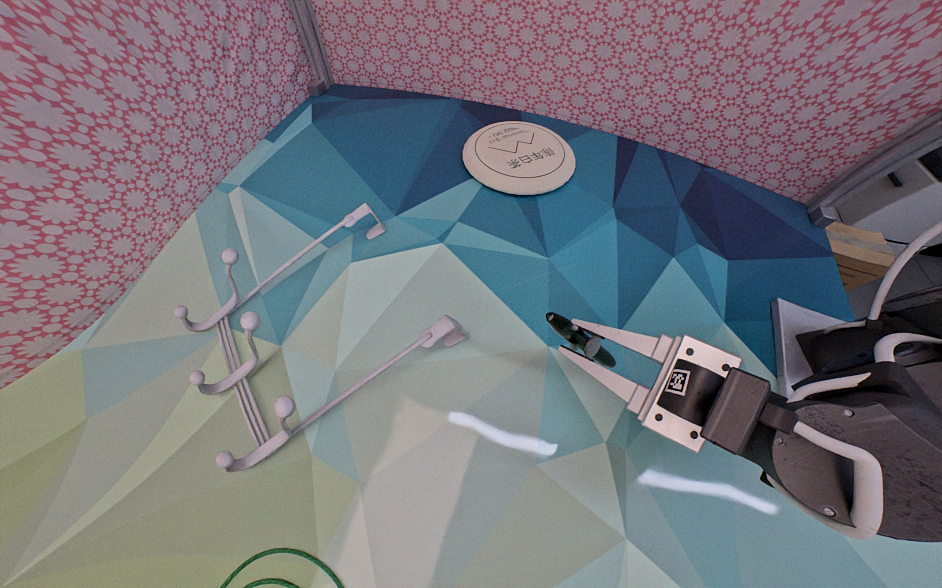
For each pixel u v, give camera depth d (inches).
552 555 11.09
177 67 15.14
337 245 17.69
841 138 16.79
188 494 11.45
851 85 14.94
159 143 15.53
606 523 11.63
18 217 12.28
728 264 17.73
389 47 22.25
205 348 14.63
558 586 10.53
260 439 12.42
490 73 22.16
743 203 20.37
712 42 15.39
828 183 19.05
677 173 21.36
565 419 13.65
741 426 5.68
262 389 13.84
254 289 15.39
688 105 19.03
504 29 19.00
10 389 13.38
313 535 11.14
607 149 22.17
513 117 23.62
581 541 11.32
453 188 19.81
